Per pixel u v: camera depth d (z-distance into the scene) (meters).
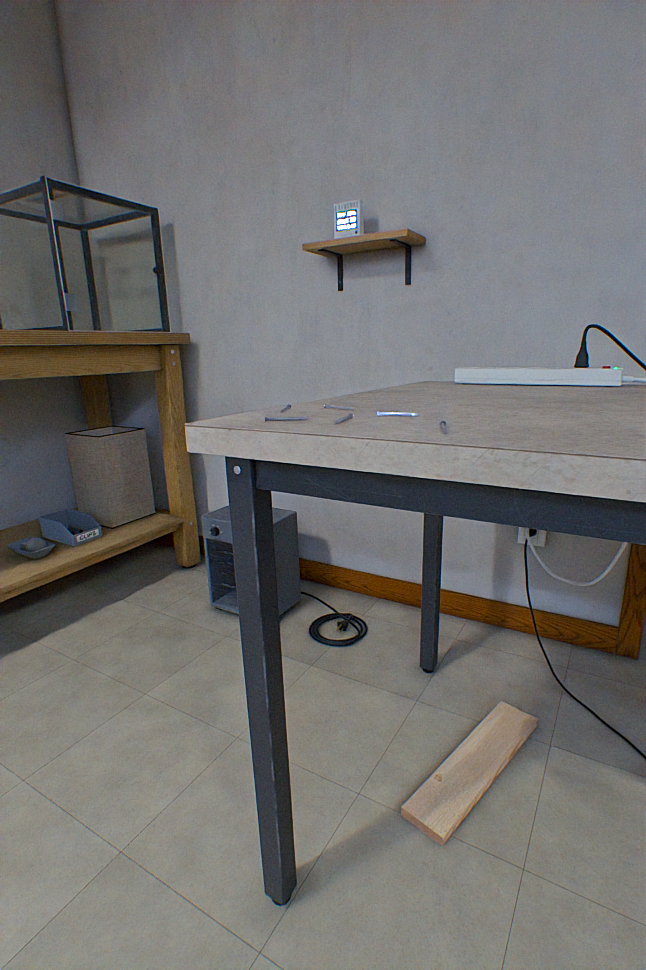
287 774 0.711
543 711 1.159
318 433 0.468
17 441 1.872
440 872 0.804
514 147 1.195
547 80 1.130
